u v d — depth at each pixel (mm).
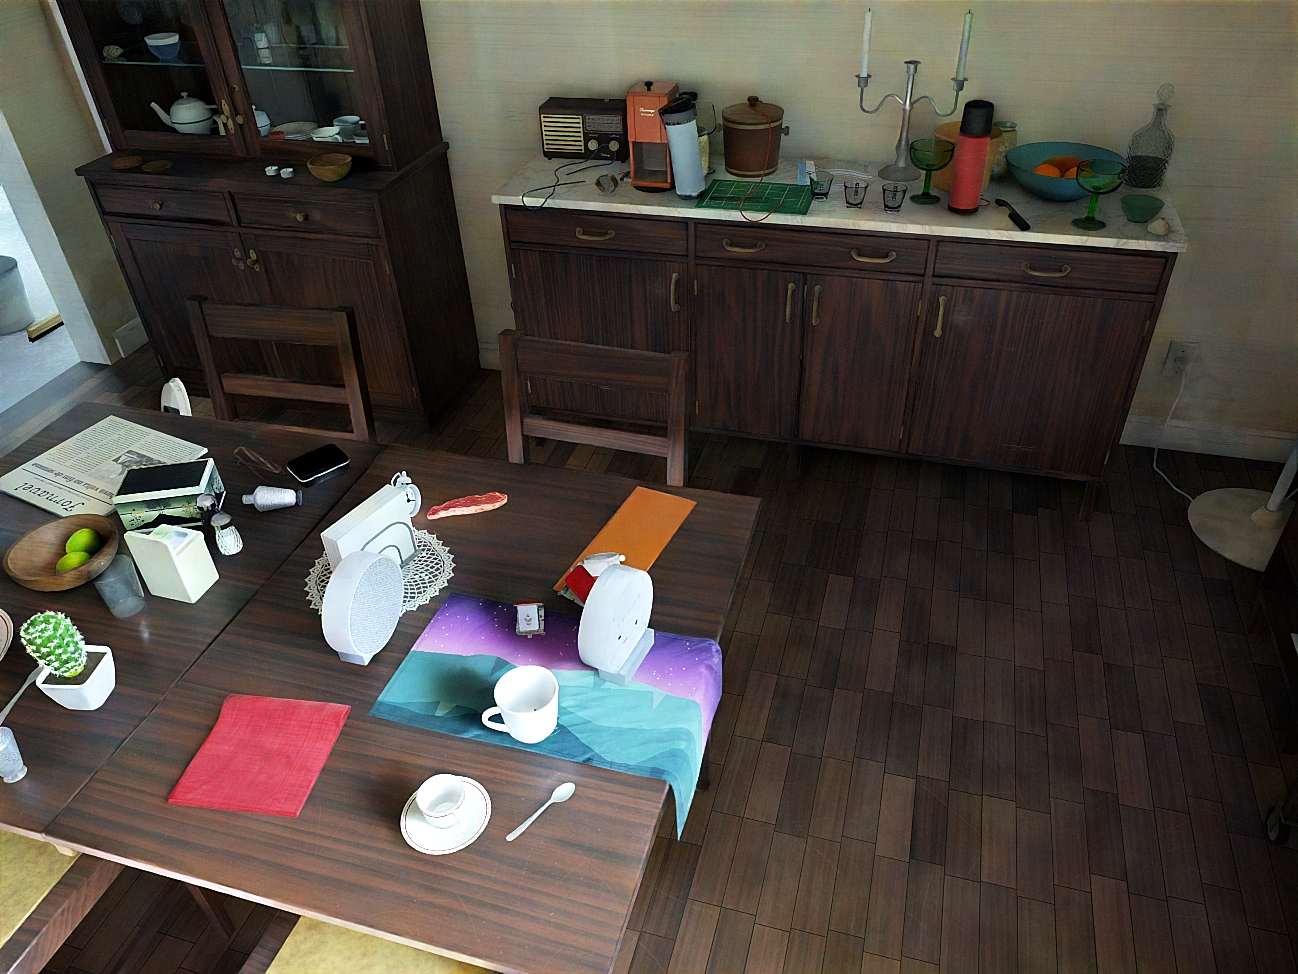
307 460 1806
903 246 2459
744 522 1650
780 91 2773
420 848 1152
